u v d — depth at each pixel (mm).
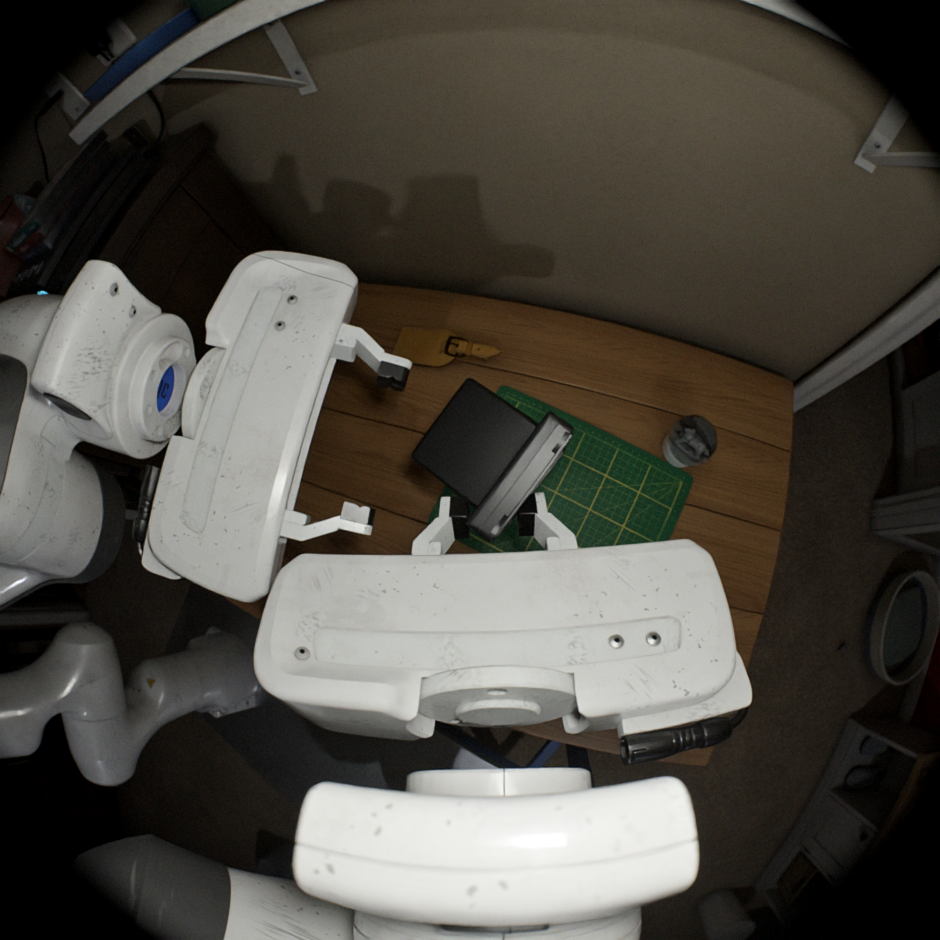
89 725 267
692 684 106
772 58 112
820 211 212
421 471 533
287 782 559
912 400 843
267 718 594
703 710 108
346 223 488
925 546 805
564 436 181
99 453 334
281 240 525
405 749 546
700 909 672
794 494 1059
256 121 299
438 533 187
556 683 109
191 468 166
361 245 538
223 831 1116
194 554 160
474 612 141
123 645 1415
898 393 975
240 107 274
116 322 124
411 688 117
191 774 1207
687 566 145
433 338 565
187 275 393
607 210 346
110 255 257
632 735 108
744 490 448
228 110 277
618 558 153
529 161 315
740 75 141
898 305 231
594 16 144
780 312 367
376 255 557
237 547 167
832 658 893
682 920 695
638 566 149
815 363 414
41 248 210
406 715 110
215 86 237
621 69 183
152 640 1384
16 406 108
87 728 263
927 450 744
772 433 453
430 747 540
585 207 353
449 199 401
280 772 565
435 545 178
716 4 94
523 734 1069
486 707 114
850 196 176
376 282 642
